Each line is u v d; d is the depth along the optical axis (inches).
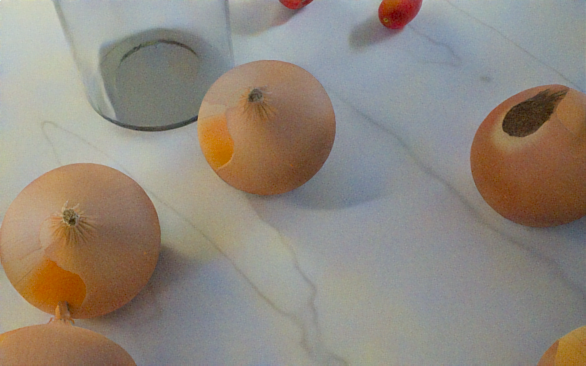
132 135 18.13
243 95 15.22
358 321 14.88
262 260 15.81
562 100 14.66
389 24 20.02
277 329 14.79
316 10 21.07
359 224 16.37
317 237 16.17
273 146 15.04
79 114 18.60
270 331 14.76
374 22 20.71
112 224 13.55
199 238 16.19
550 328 14.73
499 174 14.83
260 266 15.72
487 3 21.18
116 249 13.50
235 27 20.65
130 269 13.66
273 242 16.10
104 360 11.55
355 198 16.83
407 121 18.31
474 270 15.59
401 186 17.03
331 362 14.33
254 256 15.88
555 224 14.95
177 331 14.79
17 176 17.36
